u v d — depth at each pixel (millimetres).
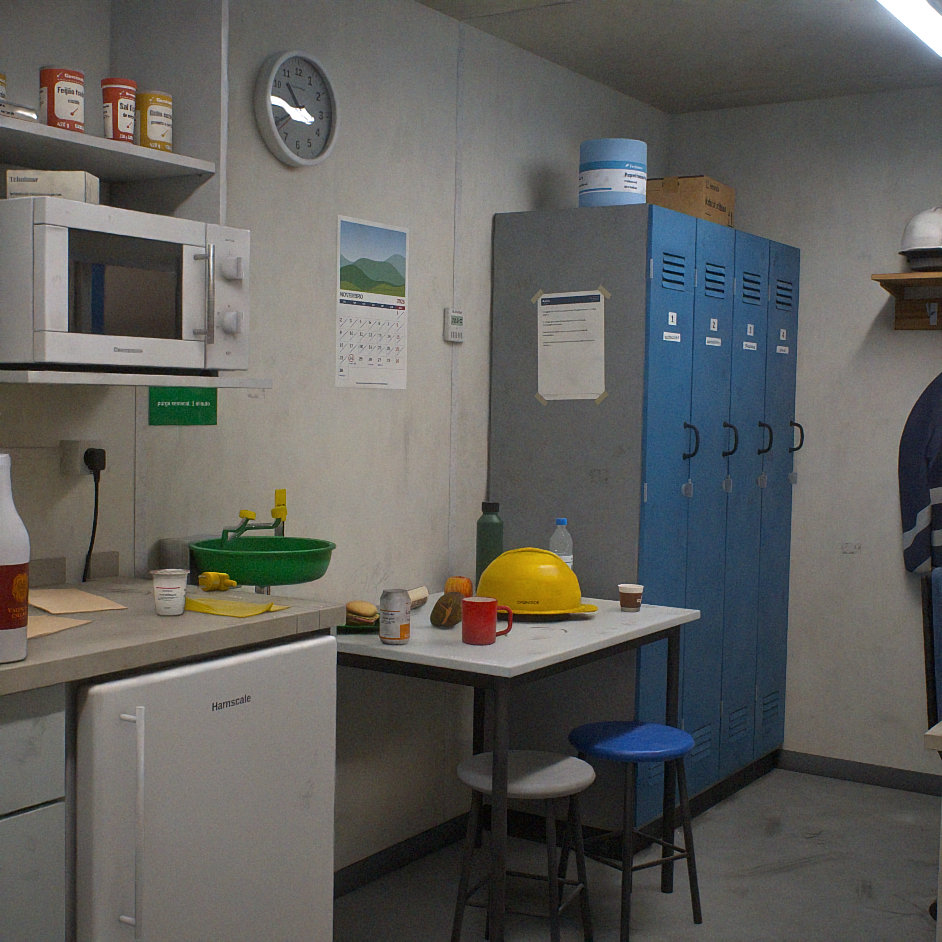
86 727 1932
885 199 4412
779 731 4600
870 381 4461
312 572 2689
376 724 3508
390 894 3427
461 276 3740
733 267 4064
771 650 4497
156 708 2013
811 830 4009
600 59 4059
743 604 4264
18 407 2515
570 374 3731
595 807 3741
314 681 2322
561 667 2936
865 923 3297
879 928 3268
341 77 3261
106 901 1948
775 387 4410
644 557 3641
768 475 4395
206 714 2103
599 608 3451
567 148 4204
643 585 3644
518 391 3827
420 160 3551
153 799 2016
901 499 4363
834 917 3332
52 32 2539
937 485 4255
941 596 3099
